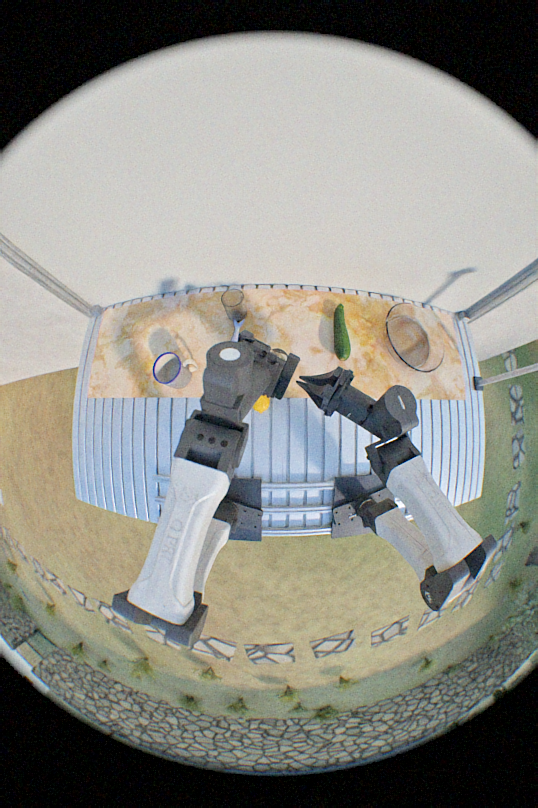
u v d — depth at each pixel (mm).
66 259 331
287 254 509
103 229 298
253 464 593
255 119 123
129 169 168
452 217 249
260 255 513
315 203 327
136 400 602
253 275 605
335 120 114
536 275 214
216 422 272
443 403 606
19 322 522
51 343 875
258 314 637
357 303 647
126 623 1060
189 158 190
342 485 549
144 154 147
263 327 631
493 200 131
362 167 210
